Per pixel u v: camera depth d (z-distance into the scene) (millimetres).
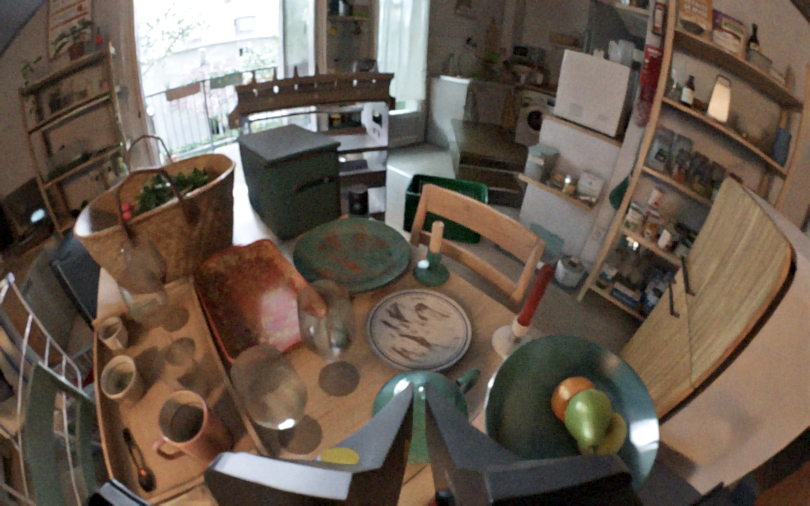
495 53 3578
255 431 340
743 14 418
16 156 797
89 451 282
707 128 933
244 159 753
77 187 1370
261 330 515
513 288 735
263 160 624
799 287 179
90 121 1260
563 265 1716
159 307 509
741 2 382
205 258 622
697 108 809
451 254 876
